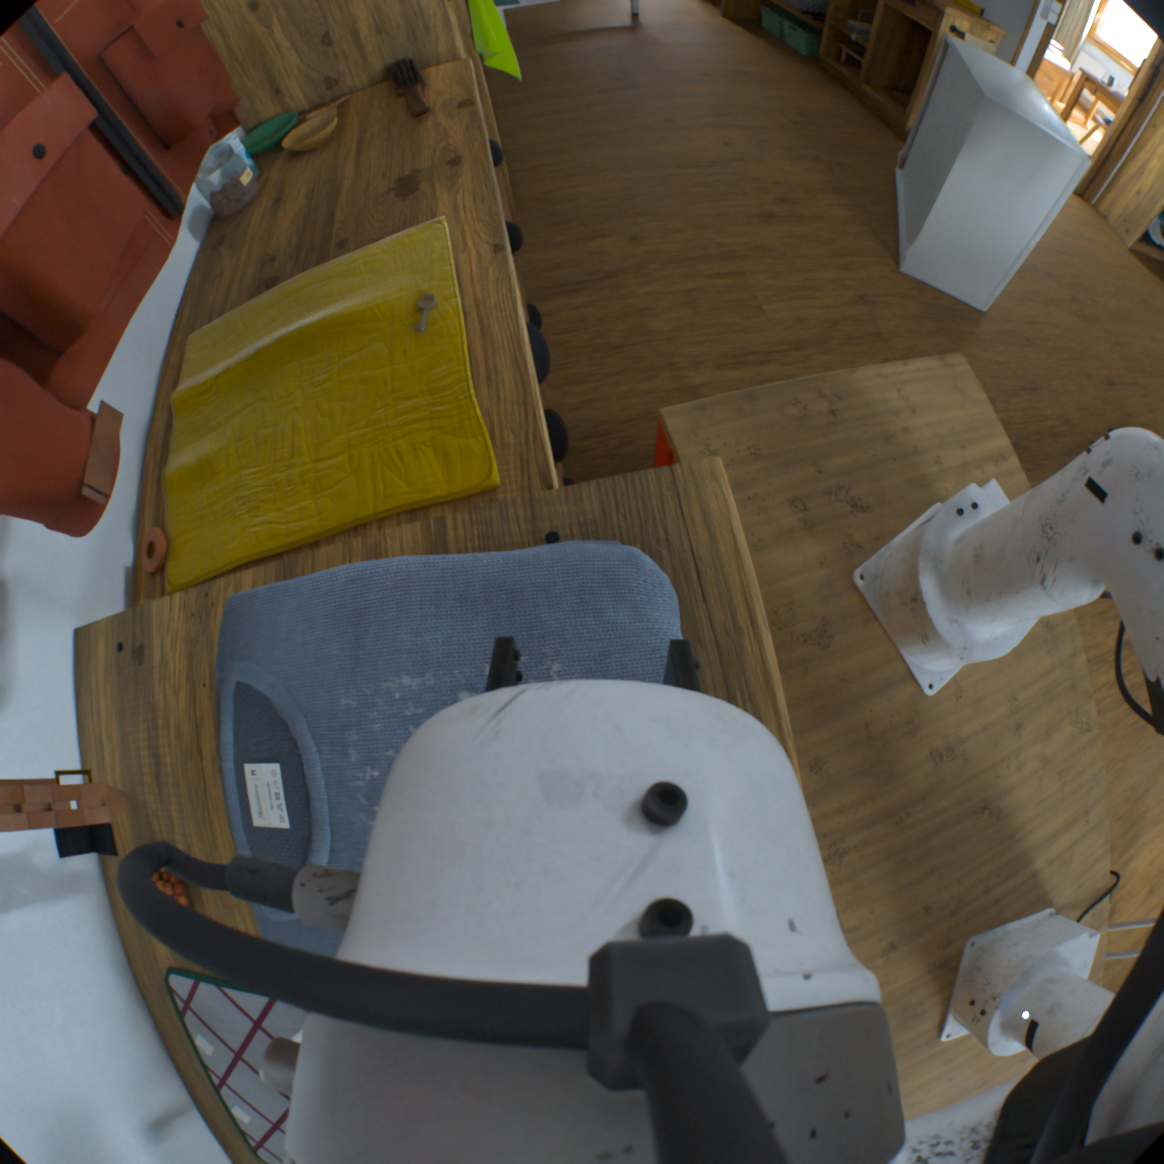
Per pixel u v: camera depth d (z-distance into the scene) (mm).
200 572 412
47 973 172
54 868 234
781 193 1438
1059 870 325
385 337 446
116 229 194
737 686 280
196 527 424
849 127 1541
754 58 1733
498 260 457
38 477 188
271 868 70
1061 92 1461
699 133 1548
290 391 445
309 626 264
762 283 1347
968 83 692
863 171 1460
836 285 1332
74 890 246
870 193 1427
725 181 1465
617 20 1943
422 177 507
